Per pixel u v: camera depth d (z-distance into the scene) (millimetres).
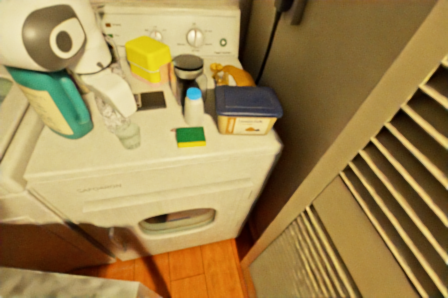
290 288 660
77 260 985
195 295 1118
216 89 603
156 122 639
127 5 767
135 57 695
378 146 308
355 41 476
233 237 1296
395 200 308
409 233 285
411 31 362
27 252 796
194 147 592
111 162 532
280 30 777
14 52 282
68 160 523
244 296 1137
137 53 678
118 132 591
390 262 312
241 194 742
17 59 292
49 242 769
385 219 324
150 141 589
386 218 324
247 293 1147
